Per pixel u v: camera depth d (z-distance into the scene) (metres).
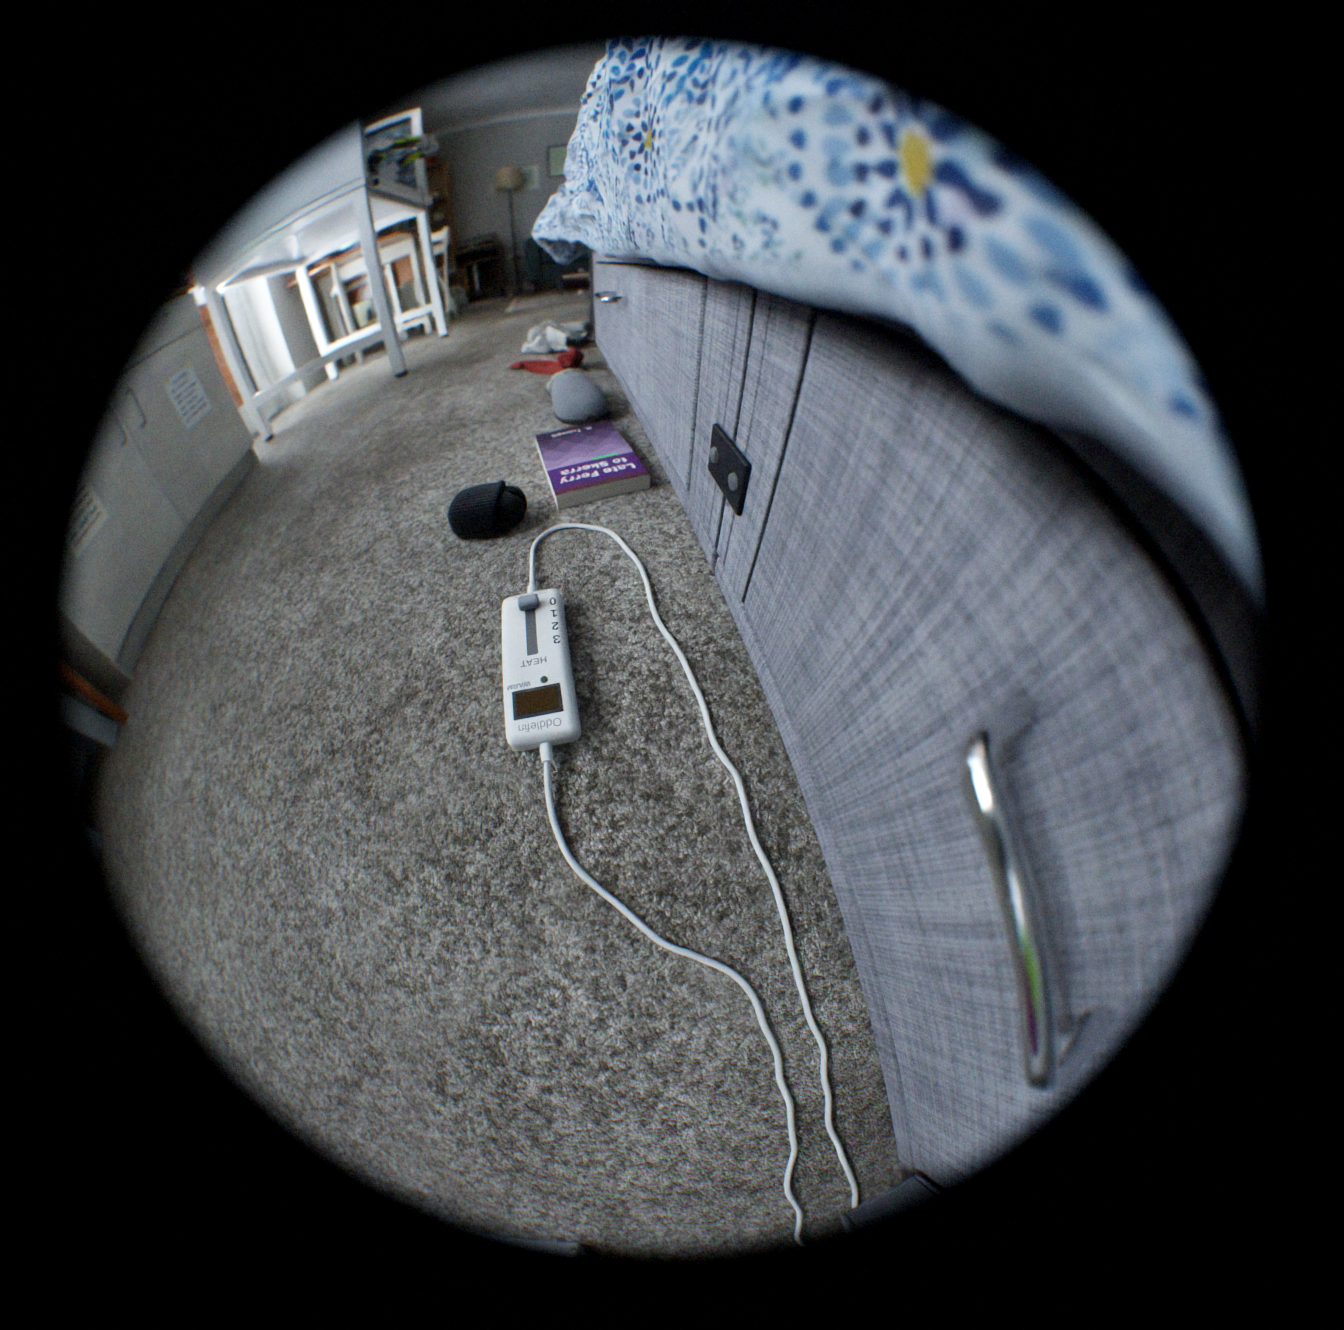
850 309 0.068
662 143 0.068
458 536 0.426
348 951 0.186
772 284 0.084
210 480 0.517
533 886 0.245
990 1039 0.057
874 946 0.151
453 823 0.265
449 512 0.406
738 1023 0.189
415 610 0.380
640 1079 0.161
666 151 0.065
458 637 0.362
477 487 0.422
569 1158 0.106
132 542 0.254
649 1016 0.193
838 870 0.195
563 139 1.319
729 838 0.271
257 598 0.393
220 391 0.450
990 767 0.062
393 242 0.959
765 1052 0.173
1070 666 0.058
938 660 0.109
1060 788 0.061
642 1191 0.086
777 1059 0.165
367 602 0.386
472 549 0.431
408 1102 0.112
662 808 0.283
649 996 0.202
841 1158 0.091
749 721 0.324
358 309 2.693
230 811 0.223
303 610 0.379
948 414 0.078
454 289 2.389
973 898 0.089
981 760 0.064
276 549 0.457
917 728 0.124
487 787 0.284
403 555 0.429
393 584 0.401
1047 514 0.058
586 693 0.334
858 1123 0.116
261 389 0.976
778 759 0.306
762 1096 0.148
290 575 0.417
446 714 0.316
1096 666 0.050
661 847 0.266
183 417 0.332
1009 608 0.077
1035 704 0.070
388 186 0.376
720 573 0.323
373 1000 0.166
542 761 0.285
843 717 0.176
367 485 0.538
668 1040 0.182
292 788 0.256
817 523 0.166
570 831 0.270
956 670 0.101
